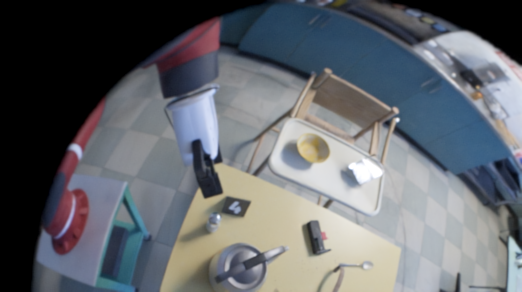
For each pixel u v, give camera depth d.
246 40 1.147
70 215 0.382
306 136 0.795
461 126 1.687
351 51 1.251
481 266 2.719
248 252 0.590
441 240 2.331
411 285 2.098
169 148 1.215
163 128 1.175
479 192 2.849
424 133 1.952
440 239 2.324
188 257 0.656
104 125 0.886
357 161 0.939
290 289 0.801
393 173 2.063
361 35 1.056
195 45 0.138
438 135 1.911
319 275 0.850
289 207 0.805
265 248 0.766
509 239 1.643
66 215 0.352
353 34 1.059
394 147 2.098
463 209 2.587
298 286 0.814
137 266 1.158
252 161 1.297
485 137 1.674
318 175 0.854
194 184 1.314
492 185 2.787
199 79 0.198
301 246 0.822
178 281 0.641
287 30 1.060
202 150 0.280
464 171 2.399
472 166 2.120
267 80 1.516
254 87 1.469
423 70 1.255
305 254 0.828
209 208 0.684
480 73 1.195
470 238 2.619
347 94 0.888
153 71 0.990
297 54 1.348
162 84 0.179
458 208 2.533
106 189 0.513
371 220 1.917
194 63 0.169
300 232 0.822
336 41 1.164
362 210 0.926
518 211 3.240
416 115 1.770
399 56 1.189
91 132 0.245
